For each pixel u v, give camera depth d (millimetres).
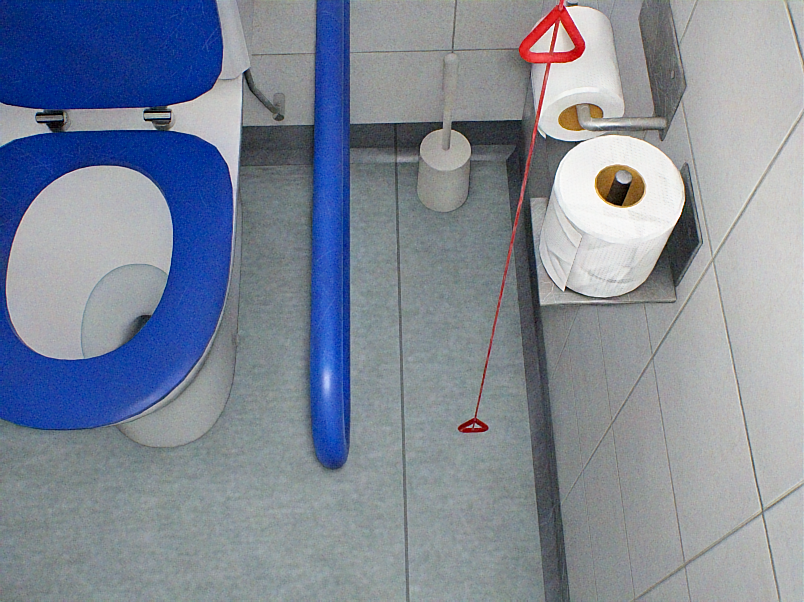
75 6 1147
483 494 1566
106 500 1566
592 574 1226
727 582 721
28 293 1326
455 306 1720
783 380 608
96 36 1187
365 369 1666
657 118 840
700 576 786
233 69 1326
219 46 1206
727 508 718
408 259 1764
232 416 1629
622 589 1063
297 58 1611
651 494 932
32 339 1305
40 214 1347
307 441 1609
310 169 1855
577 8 868
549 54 695
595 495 1196
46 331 1339
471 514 1551
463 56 1616
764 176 631
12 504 1564
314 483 1576
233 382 1657
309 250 1774
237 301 1691
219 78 1341
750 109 653
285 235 1789
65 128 1332
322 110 1045
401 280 1745
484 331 1697
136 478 1582
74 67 1229
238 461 1594
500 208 1812
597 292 806
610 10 1054
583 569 1286
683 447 824
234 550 1528
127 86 1259
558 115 860
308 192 1831
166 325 1173
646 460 947
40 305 1342
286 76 1652
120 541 1536
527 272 1732
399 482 1576
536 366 1650
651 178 752
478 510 1554
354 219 1804
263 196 1828
